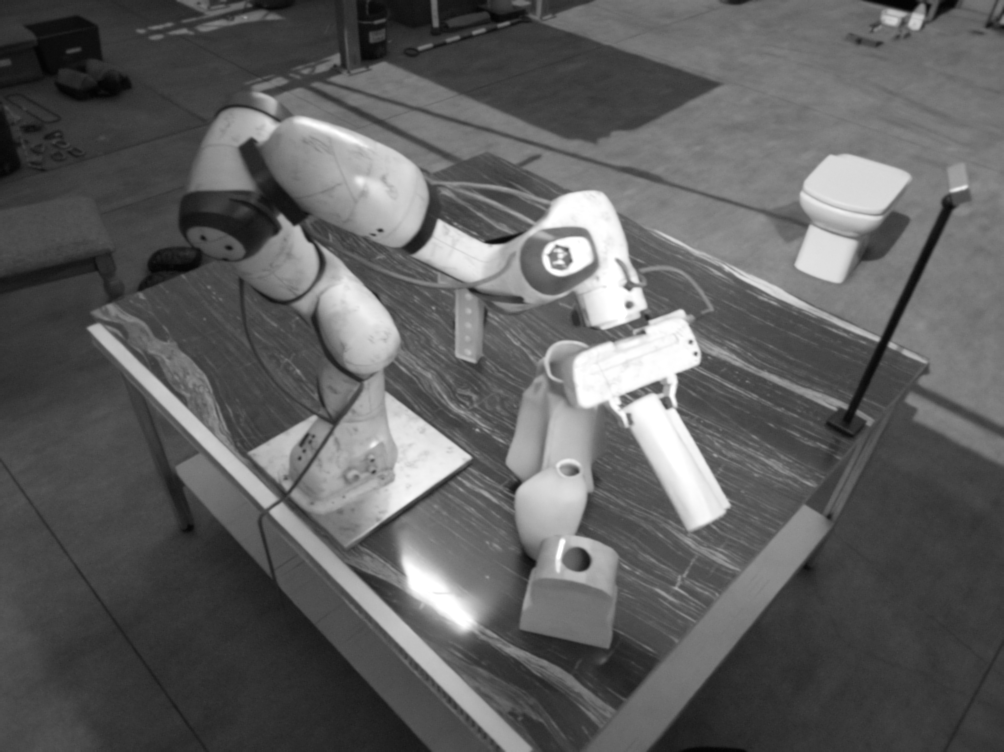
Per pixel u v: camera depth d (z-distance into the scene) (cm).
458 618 121.9
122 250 342.1
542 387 128.5
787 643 209.4
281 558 196.2
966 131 479.9
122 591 213.5
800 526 210.5
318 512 134.1
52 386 274.4
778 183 416.1
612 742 164.5
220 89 484.0
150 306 180.0
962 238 379.1
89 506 235.1
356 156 86.7
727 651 181.5
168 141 425.8
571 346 132.2
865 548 234.5
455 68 527.6
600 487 143.5
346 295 117.2
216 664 198.6
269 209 89.7
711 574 130.0
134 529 229.3
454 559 130.2
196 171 89.1
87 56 499.5
